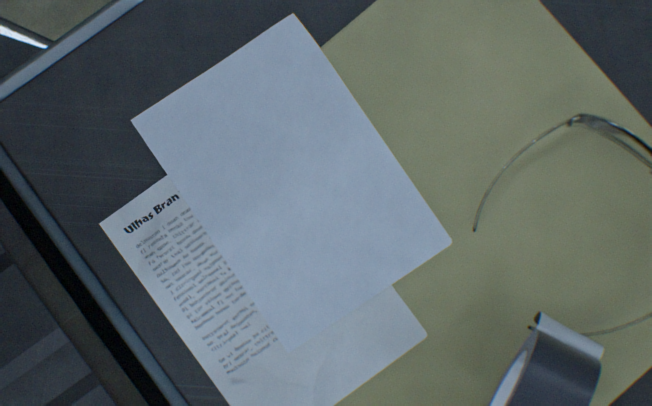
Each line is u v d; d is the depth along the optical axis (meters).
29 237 1.600
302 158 1.448
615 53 1.463
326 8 1.471
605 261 1.434
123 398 1.587
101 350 1.593
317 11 1.470
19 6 2.398
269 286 1.432
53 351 1.436
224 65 1.463
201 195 1.444
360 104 1.456
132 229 1.443
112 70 1.464
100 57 1.466
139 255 1.440
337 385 1.420
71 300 1.600
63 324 1.597
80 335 1.596
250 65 1.463
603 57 1.463
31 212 1.485
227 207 1.442
